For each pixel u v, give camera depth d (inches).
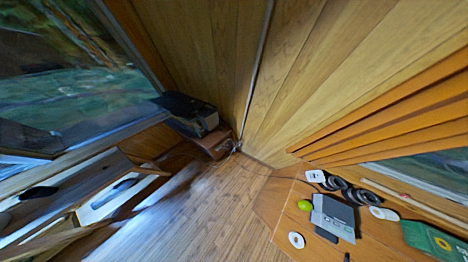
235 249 33.63
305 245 17.45
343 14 9.40
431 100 8.59
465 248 15.72
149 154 49.87
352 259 16.47
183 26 18.85
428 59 8.88
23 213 21.52
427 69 7.94
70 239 30.94
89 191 24.54
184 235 35.84
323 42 11.32
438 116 9.14
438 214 17.87
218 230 36.77
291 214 20.36
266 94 20.45
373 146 14.32
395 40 9.02
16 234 19.35
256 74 18.36
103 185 25.65
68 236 27.90
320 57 12.34
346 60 11.42
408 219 20.05
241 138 44.41
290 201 21.91
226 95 27.45
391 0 7.88
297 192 23.14
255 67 16.77
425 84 8.03
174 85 38.25
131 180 39.04
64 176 26.92
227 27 15.18
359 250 17.13
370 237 18.23
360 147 15.75
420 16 7.77
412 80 8.59
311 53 12.50
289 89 17.25
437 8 7.29
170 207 41.28
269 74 17.13
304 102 17.62
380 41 9.44
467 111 8.05
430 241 16.20
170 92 32.45
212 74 24.25
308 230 18.80
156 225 37.47
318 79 14.09
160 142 50.45
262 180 49.13
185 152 59.63
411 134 11.31
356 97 13.39
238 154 59.17
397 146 12.26
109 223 37.68
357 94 13.11
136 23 23.08
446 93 7.99
